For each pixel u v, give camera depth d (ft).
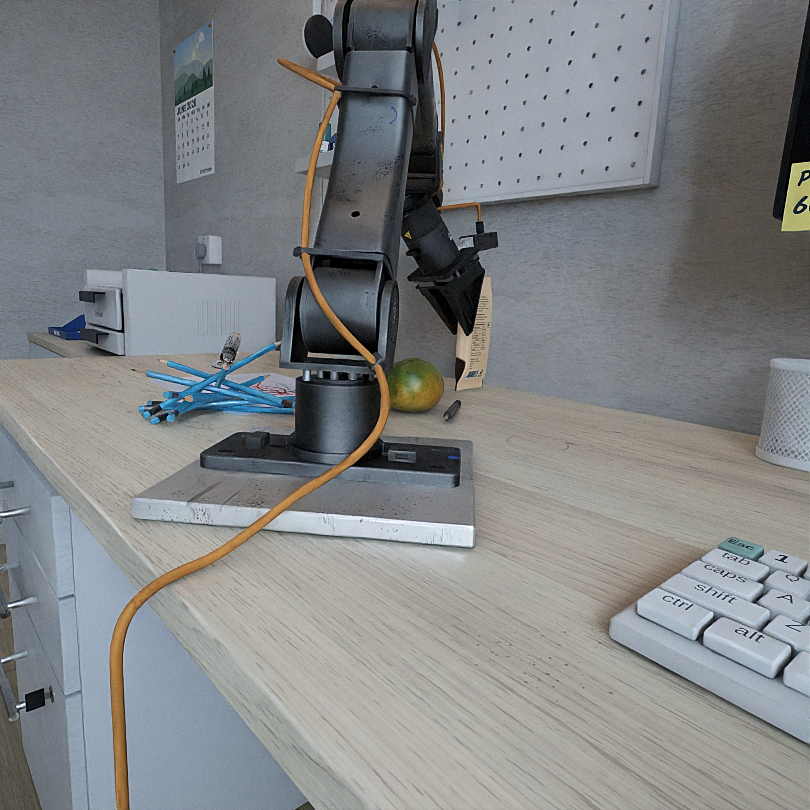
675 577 0.878
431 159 2.425
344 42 1.653
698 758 0.621
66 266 6.308
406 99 1.565
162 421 1.999
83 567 2.222
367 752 0.608
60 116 6.046
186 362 3.585
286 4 4.594
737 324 2.368
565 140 2.781
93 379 2.812
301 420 1.381
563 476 1.605
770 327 2.281
